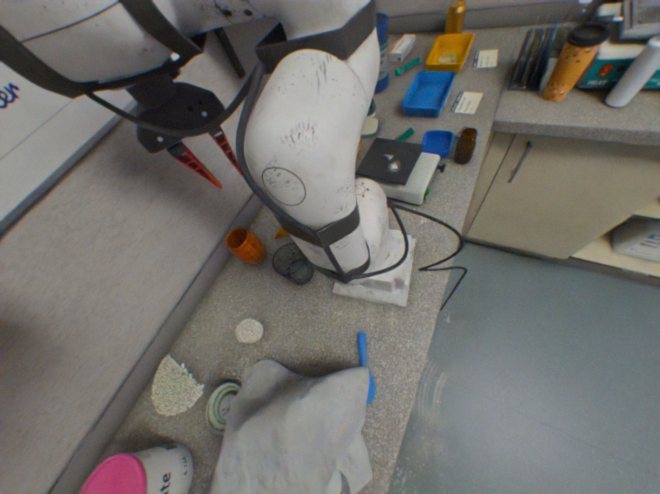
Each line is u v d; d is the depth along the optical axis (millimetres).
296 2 153
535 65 737
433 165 642
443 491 1032
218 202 659
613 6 709
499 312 1289
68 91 212
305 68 154
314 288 625
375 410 476
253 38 614
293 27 169
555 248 1155
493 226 1206
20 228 364
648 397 1018
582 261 1244
